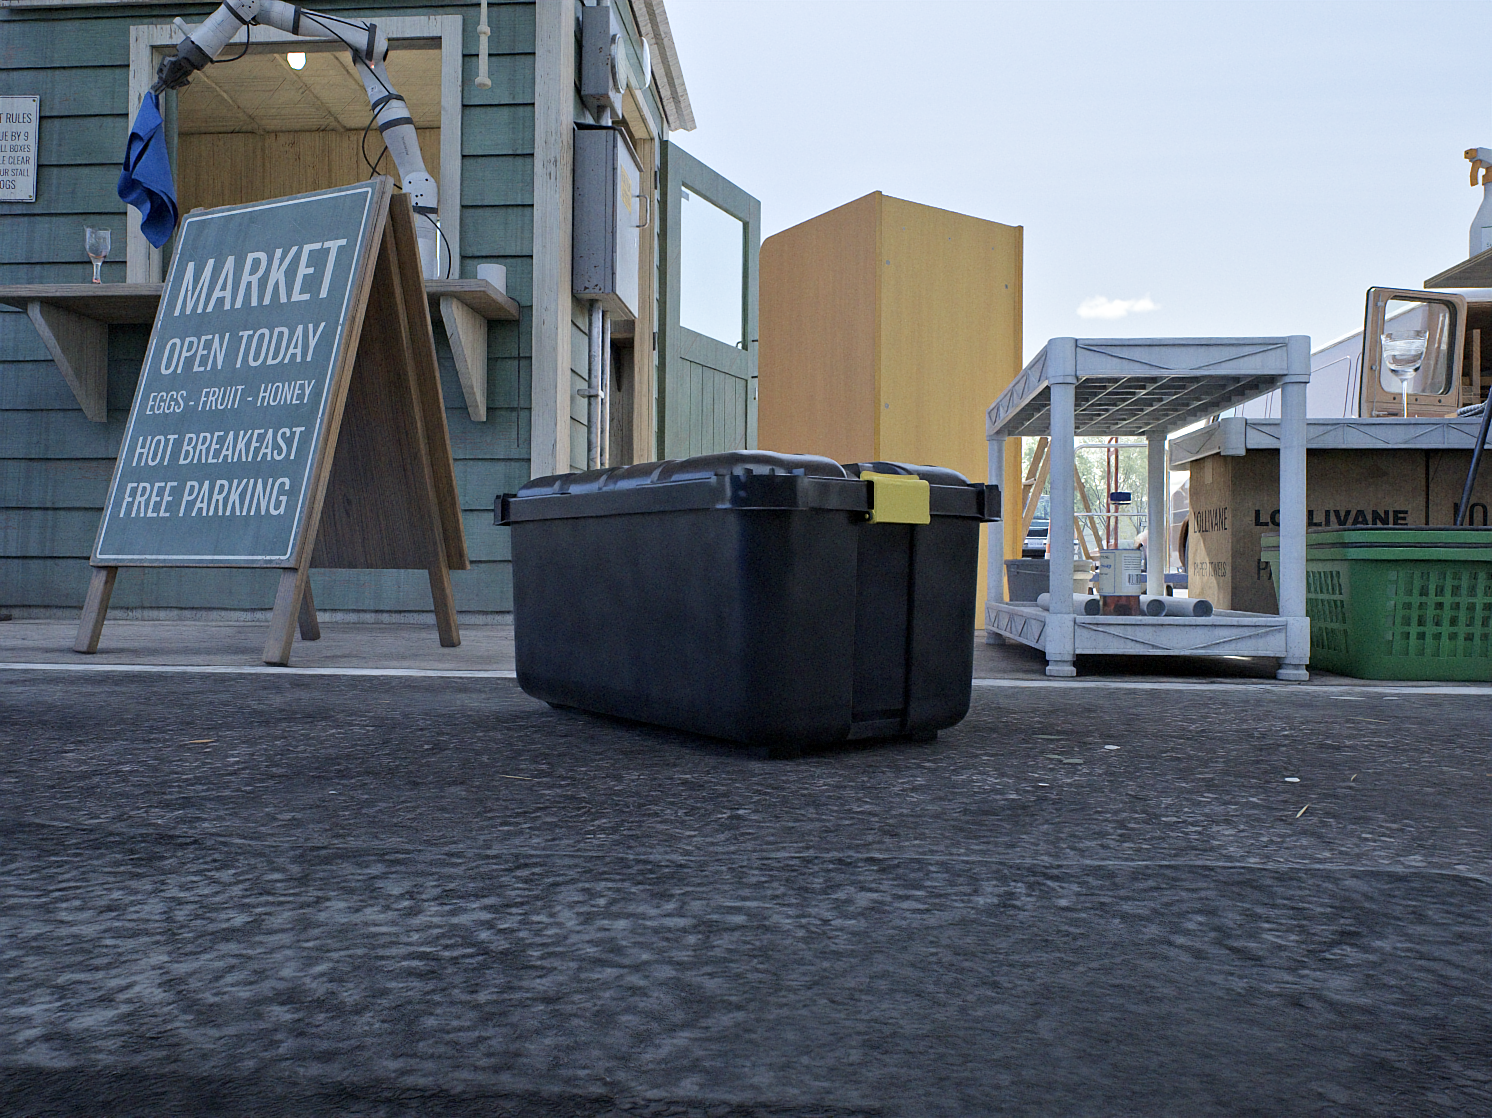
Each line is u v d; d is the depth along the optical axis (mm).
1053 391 1825
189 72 2979
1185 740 1132
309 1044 395
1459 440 2213
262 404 2034
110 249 3394
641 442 4888
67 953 485
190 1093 358
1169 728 1219
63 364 3206
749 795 837
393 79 4870
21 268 3425
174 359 2172
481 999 437
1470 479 2104
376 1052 389
